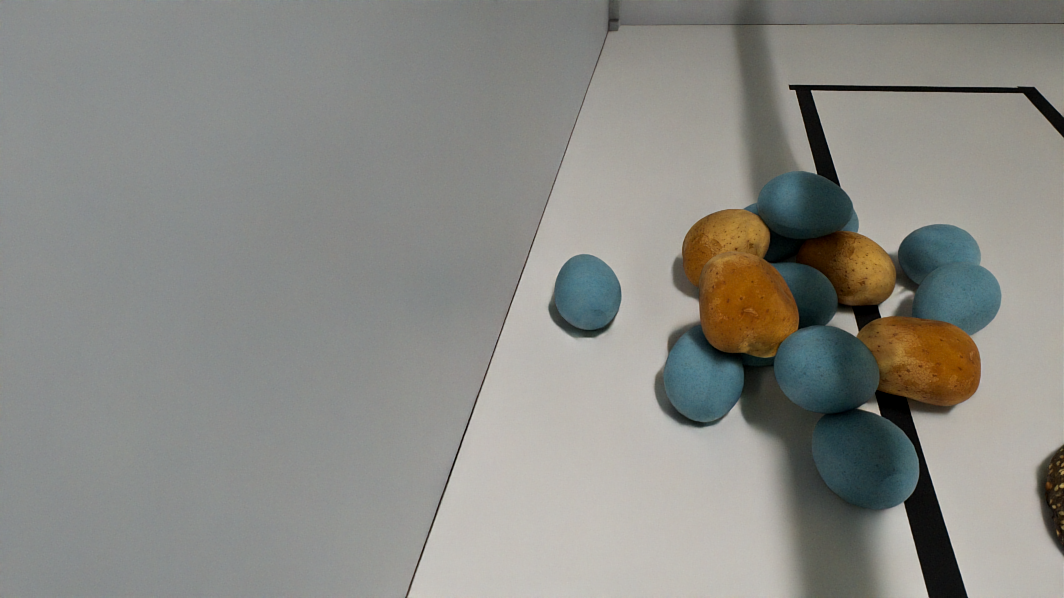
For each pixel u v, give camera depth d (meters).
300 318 0.276
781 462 0.486
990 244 0.681
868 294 0.581
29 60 0.153
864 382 0.440
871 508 0.432
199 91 0.208
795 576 0.418
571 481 0.484
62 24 0.161
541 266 0.697
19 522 0.159
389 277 0.362
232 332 0.233
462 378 0.510
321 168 0.284
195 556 0.222
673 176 0.832
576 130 0.956
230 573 0.242
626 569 0.428
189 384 0.213
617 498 0.470
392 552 0.395
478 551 0.445
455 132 0.452
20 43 0.151
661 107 1.002
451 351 0.478
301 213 0.271
